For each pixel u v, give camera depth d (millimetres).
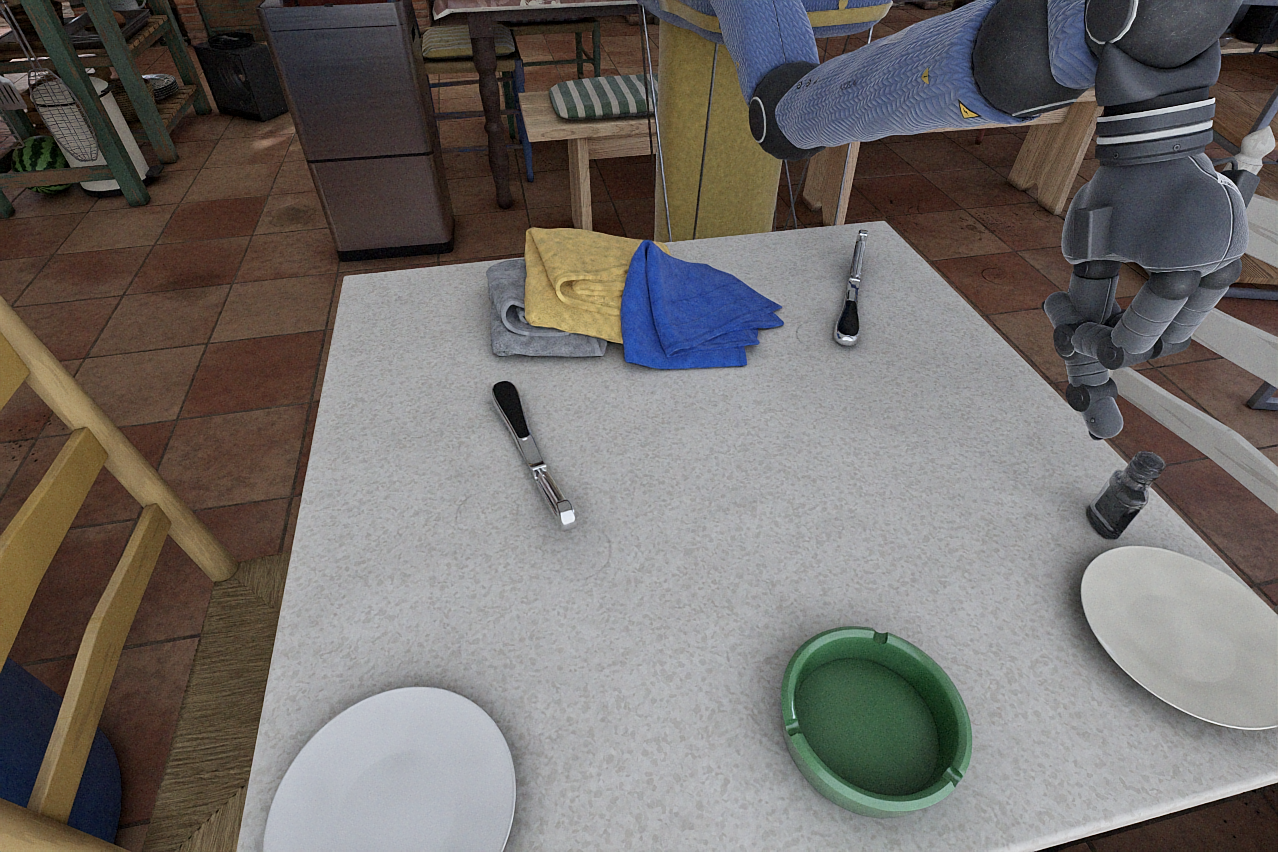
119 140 2411
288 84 1854
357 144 1994
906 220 2468
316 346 1908
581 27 2759
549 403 633
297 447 1620
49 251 2291
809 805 385
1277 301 2097
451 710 410
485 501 547
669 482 563
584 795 389
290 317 2010
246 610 804
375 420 616
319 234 2377
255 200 2569
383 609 476
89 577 1353
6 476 1548
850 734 407
